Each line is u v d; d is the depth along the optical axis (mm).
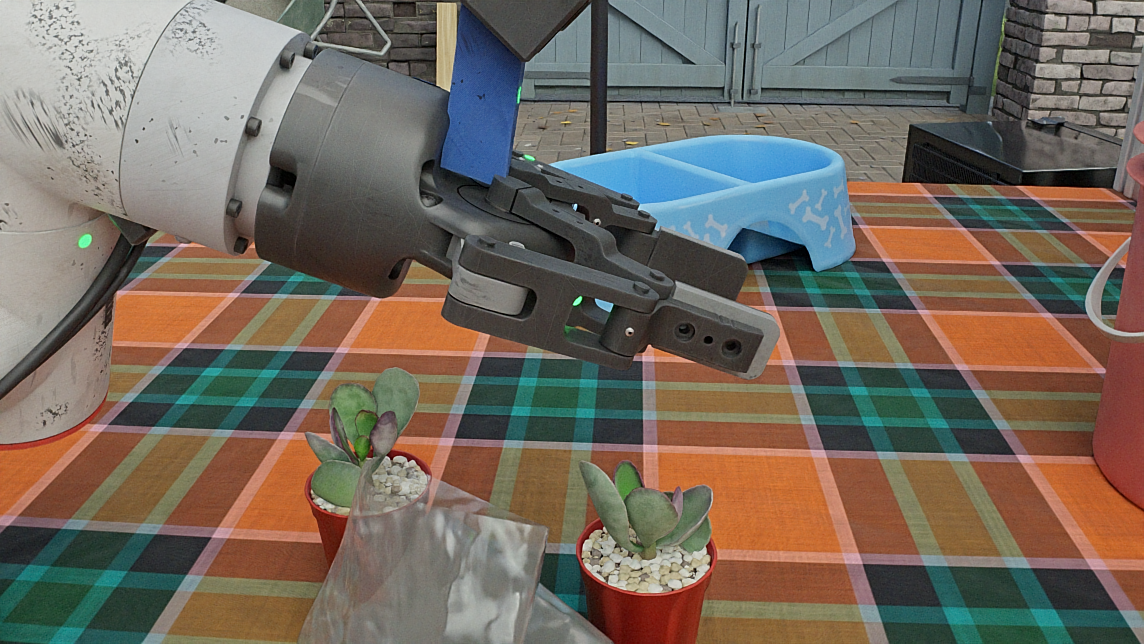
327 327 684
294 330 679
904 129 4805
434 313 707
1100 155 2121
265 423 556
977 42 5043
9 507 475
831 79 5160
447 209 290
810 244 779
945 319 698
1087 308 492
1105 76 4599
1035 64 4614
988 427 551
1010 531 458
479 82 298
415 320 696
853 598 414
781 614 405
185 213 293
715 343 298
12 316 326
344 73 296
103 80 275
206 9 294
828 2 5035
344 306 720
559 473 508
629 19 5117
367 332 676
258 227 295
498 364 629
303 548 447
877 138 4606
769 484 498
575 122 4914
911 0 5010
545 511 476
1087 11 4485
